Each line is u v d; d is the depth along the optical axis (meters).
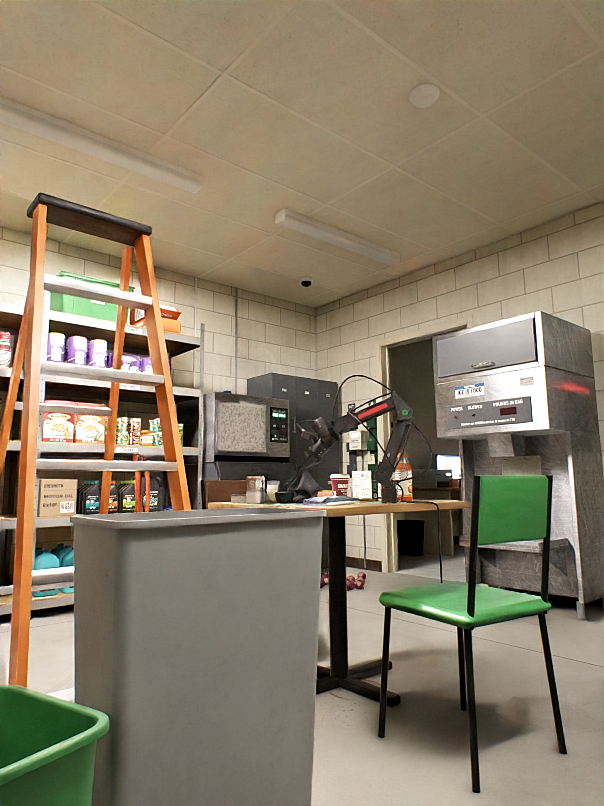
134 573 0.972
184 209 3.908
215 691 1.056
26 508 1.454
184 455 4.524
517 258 4.312
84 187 3.606
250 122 2.971
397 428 2.169
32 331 1.654
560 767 1.602
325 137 3.106
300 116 2.923
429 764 1.626
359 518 5.349
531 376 3.353
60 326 4.043
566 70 2.612
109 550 0.992
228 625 1.085
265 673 1.132
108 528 1.001
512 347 3.451
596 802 1.427
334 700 2.108
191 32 2.374
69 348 3.834
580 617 3.281
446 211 3.974
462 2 2.238
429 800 1.443
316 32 2.380
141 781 0.951
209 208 3.897
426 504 2.150
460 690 2.015
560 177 3.541
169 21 2.316
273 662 1.147
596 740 1.765
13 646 1.357
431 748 1.723
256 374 5.498
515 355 3.431
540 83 2.696
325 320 5.986
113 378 1.775
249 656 1.111
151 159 3.247
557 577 3.522
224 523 1.098
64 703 0.828
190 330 5.072
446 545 6.162
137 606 0.971
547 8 2.270
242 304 5.490
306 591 1.218
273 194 3.716
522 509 1.676
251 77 2.641
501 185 3.630
